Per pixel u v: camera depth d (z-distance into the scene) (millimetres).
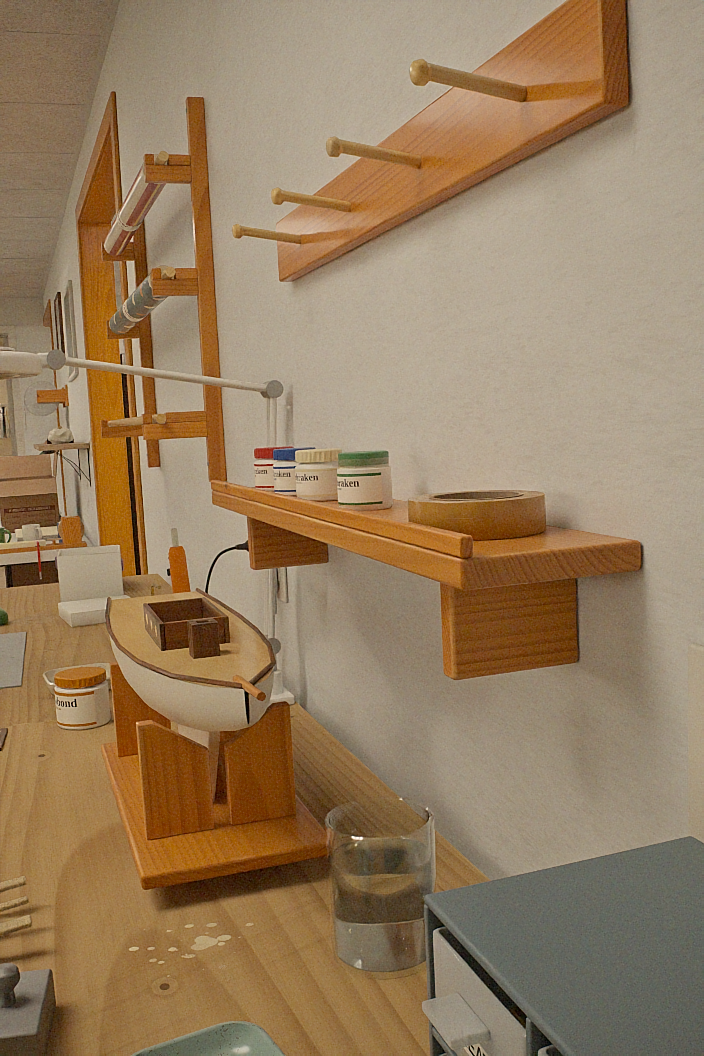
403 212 824
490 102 664
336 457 952
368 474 832
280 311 1270
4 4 2434
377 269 938
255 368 1420
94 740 1160
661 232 534
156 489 2498
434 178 758
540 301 662
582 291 613
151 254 2265
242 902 749
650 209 542
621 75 544
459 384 791
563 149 618
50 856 845
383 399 952
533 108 613
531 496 625
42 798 981
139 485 2773
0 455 11116
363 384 1001
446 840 842
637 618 587
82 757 1101
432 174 761
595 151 586
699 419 519
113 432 2356
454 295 785
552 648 645
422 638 909
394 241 892
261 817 826
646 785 592
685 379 527
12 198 4506
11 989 575
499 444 735
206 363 1641
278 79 1194
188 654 836
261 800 824
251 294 1407
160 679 764
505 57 639
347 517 716
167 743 795
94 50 2783
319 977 641
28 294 7684
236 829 811
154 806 796
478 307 748
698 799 536
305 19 1077
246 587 1597
